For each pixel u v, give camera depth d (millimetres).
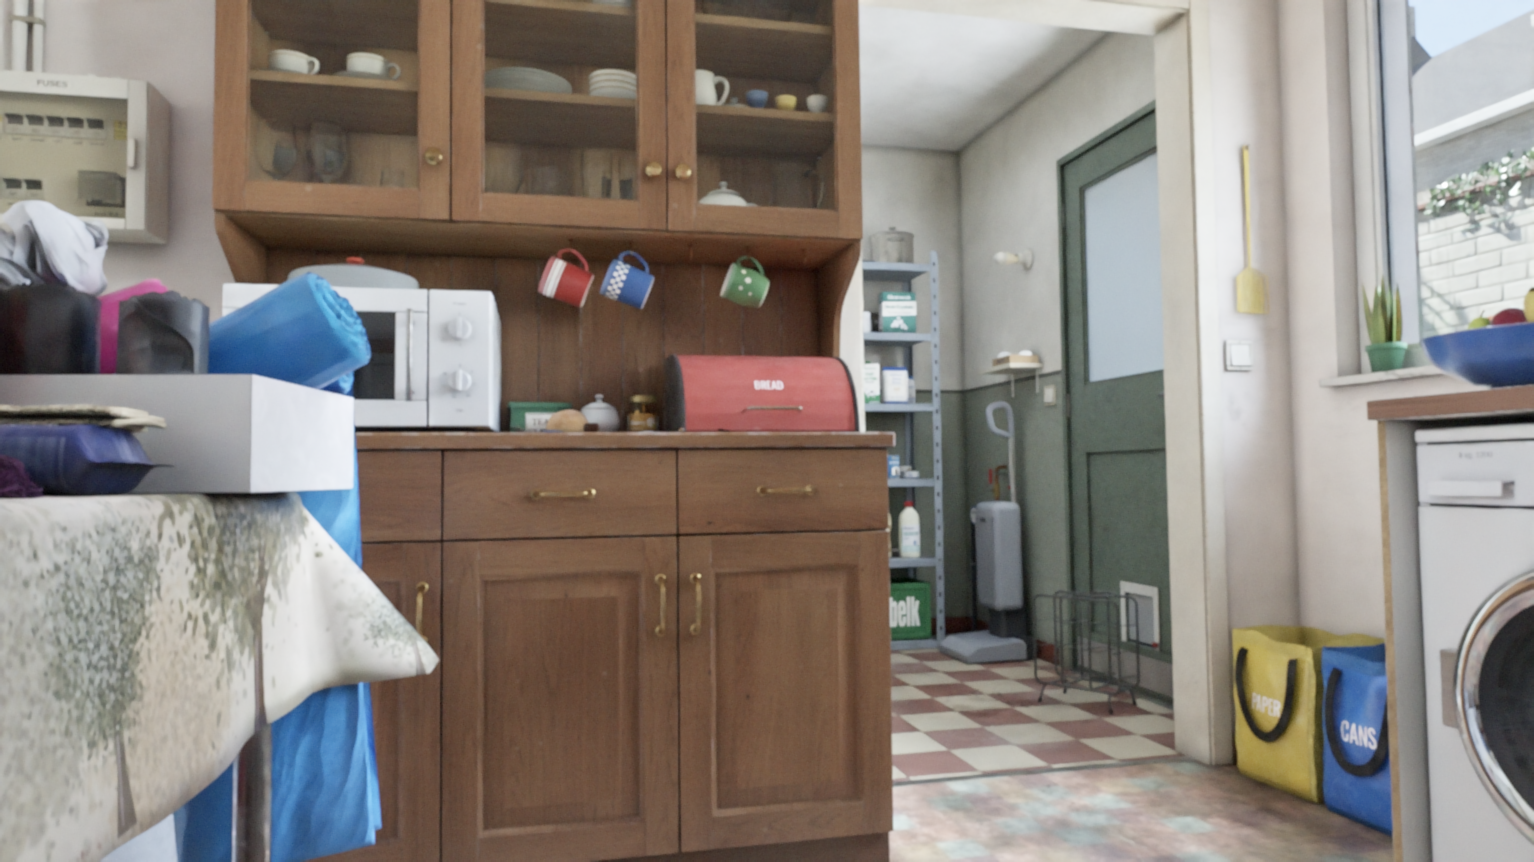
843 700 1883
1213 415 2601
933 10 2628
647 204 1970
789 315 2338
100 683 451
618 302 2247
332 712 892
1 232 670
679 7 2005
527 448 1762
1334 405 2529
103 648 457
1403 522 1585
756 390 2005
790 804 1852
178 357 647
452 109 1893
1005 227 4349
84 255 722
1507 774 1400
